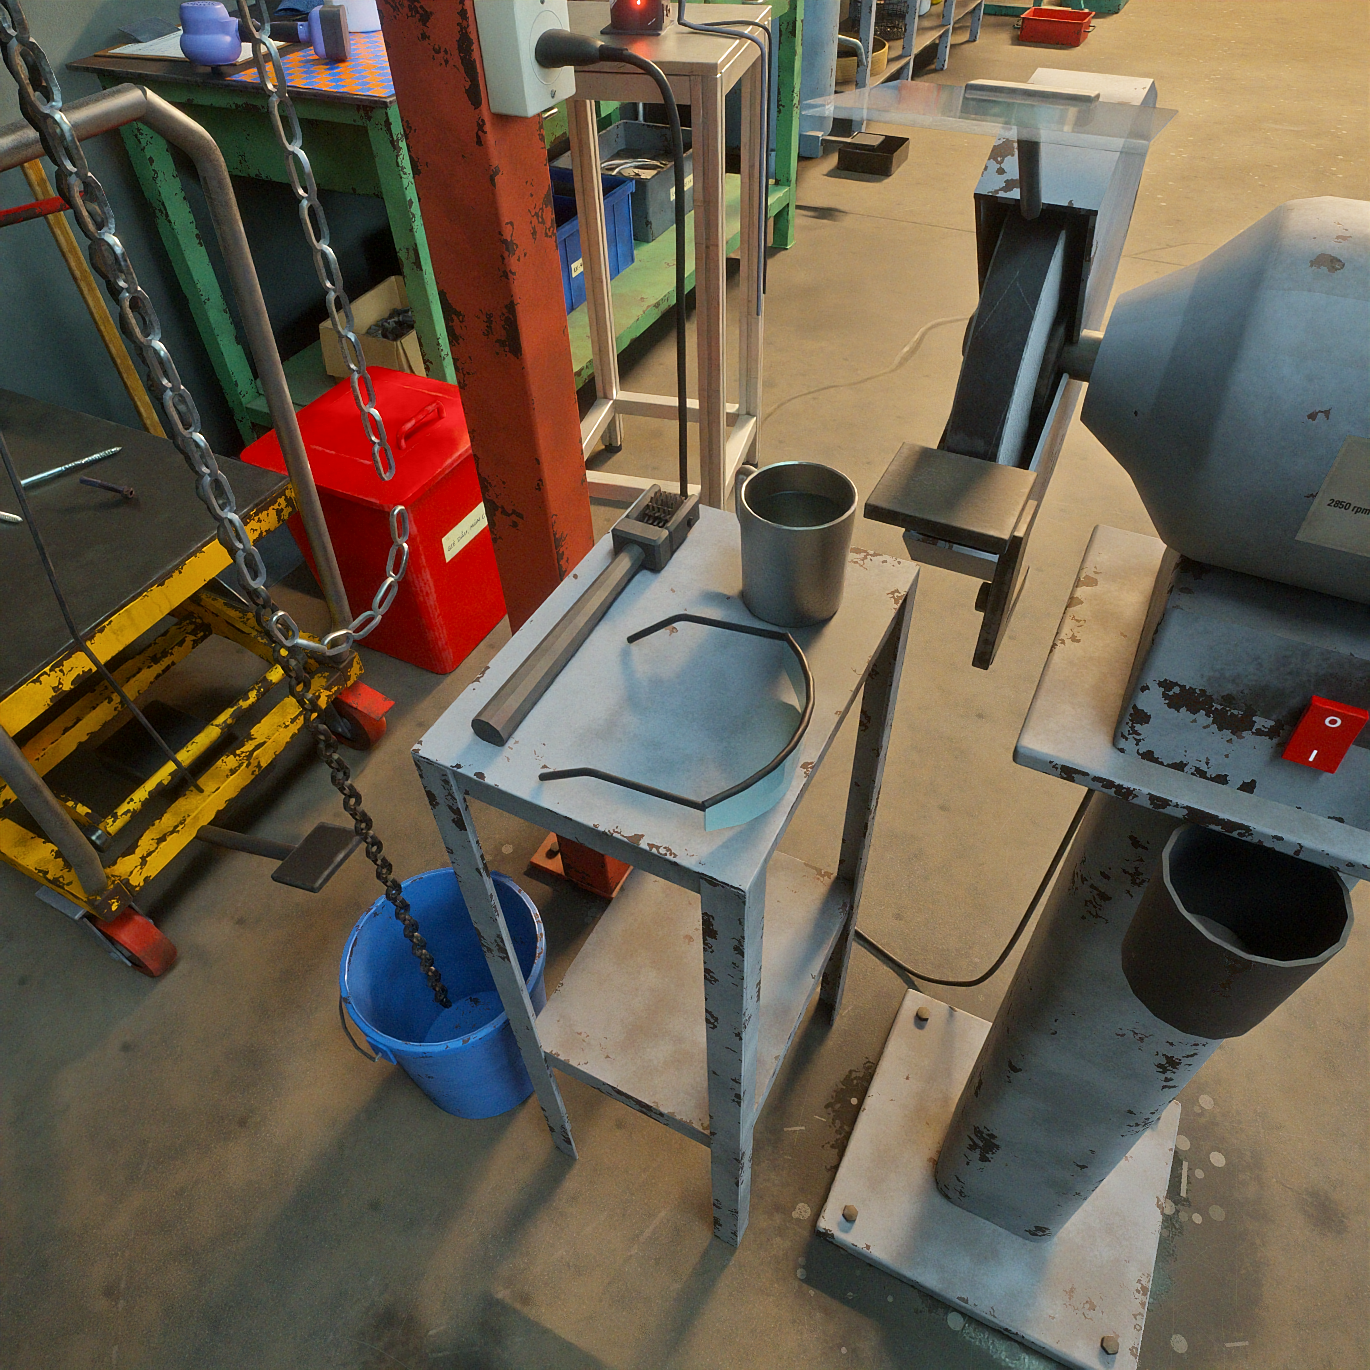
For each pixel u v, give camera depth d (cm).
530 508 91.8
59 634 105.7
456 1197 112.9
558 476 90.5
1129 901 61.6
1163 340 42.2
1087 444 216.5
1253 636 45.5
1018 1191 97.6
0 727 94.0
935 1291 102.3
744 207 174.1
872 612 70.8
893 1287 105.0
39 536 92.4
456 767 62.0
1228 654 46.4
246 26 47.0
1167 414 42.1
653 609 71.8
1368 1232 106.6
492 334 79.7
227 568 196.1
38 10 160.7
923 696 165.4
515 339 79.0
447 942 121.6
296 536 161.1
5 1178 115.8
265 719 138.6
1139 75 410.6
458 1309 105.0
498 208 71.5
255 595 67.8
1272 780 48.3
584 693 66.1
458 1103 113.9
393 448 147.7
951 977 129.8
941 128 369.4
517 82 64.6
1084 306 43.6
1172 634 47.2
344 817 151.9
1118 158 37.5
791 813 61.7
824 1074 121.4
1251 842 48.7
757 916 60.0
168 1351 102.9
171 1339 103.7
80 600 109.6
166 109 85.6
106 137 177.4
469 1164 115.5
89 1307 106.0
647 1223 110.3
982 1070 90.1
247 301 101.6
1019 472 41.6
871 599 71.7
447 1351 102.3
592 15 153.7
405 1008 120.4
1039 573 186.5
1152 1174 109.1
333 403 157.8
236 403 207.7
